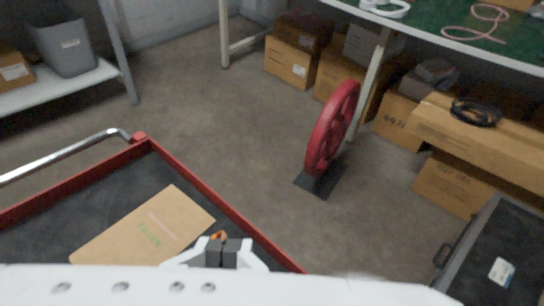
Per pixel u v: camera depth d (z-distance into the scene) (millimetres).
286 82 2506
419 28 1389
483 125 1464
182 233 656
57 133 1992
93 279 137
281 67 2465
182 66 2573
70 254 621
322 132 1402
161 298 126
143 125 2082
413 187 1826
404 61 2091
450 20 1445
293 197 1754
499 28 1400
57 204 692
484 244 1304
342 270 1494
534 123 1641
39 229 653
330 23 2313
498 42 1319
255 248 643
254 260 168
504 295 1178
